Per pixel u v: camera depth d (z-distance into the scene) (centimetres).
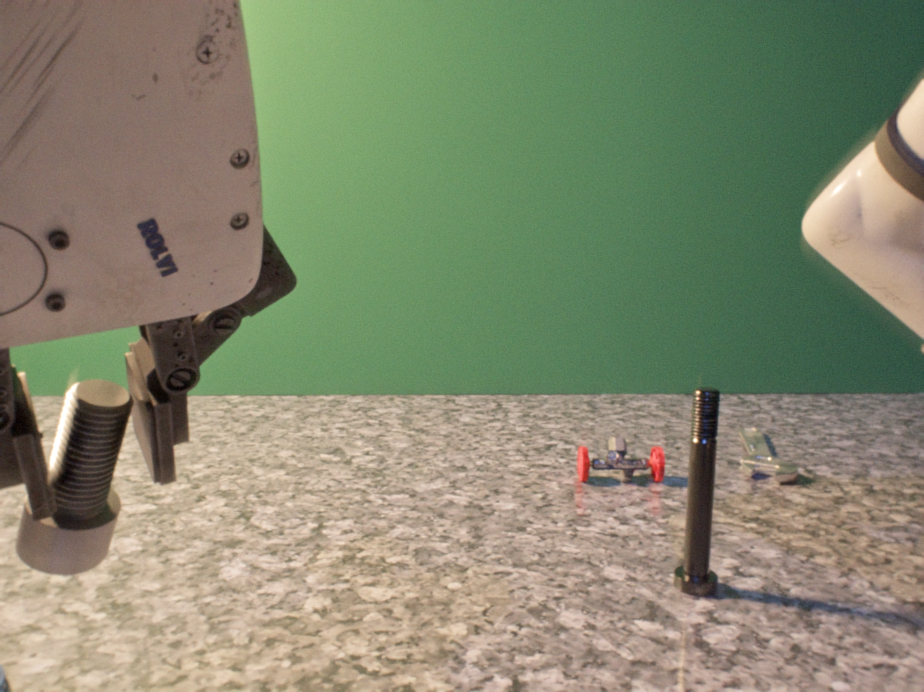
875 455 88.2
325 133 112.0
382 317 116.8
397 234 114.8
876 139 36.6
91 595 54.0
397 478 79.4
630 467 78.1
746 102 113.4
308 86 110.8
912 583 56.3
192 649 47.1
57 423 100.9
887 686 43.6
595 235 115.8
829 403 114.4
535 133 113.0
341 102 111.4
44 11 14.5
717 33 111.6
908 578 57.1
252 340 116.7
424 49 110.5
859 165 38.1
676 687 43.4
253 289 23.6
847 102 113.9
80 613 51.4
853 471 82.3
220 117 18.0
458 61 111.0
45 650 46.9
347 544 62.8
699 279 117.5
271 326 116.4
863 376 121.0
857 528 66.6
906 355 120.7
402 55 110.6
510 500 73.1
